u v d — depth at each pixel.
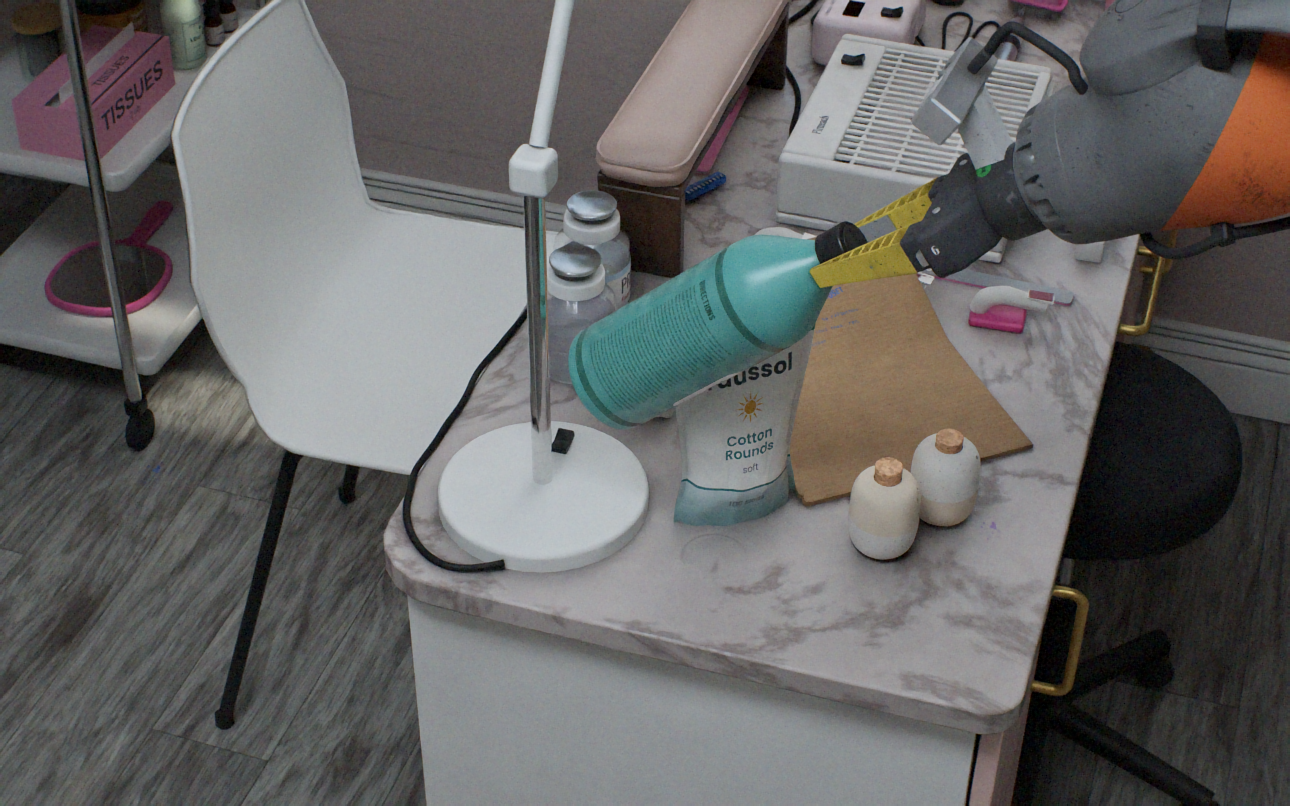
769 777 1.677
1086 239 1.337
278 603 2.707
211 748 2.510
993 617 1.609
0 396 3.043
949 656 1.576
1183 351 2.977
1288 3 1.171
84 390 3.054
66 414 3.010
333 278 2.448
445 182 3.240
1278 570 2.756
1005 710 1.534
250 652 2.638
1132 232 1.321
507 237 2.528
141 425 2.920
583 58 3.025
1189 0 1.211
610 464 1.721
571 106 3.082
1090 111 1.287
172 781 2.468
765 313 1.472
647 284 1.953
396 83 3.157
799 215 2.023
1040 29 2.343
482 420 1.796
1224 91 1.221
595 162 3.128
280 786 2.464
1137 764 2.376
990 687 1.551
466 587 1.635
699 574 1.647
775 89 2.232
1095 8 2.384
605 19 2.974
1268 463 2.928
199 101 2.175
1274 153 1.227
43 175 2.723
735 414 1.620
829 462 1.747
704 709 1.653
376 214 2.523
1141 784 2.466
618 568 1.652
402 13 3.078
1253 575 2.748
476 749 1.774
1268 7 1.178
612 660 1.653
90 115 2.616
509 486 1.694
